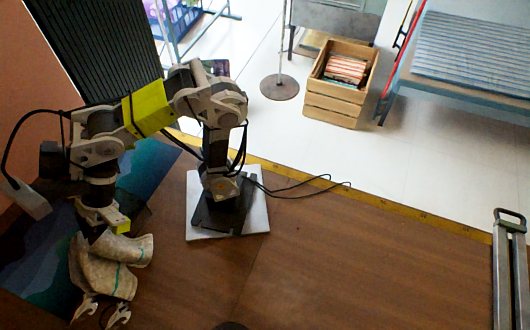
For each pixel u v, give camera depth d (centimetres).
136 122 48.3
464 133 207.8
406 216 79.8
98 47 109.4
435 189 183.7
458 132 208.3
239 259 74.0
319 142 204.6
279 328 65.6
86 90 110.4
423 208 176.8
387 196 181.4
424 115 217.4
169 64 251.6
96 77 112.7
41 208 46.0
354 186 185.4
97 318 67.0
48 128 97.6
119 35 116.6
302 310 67.5
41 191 48.4
